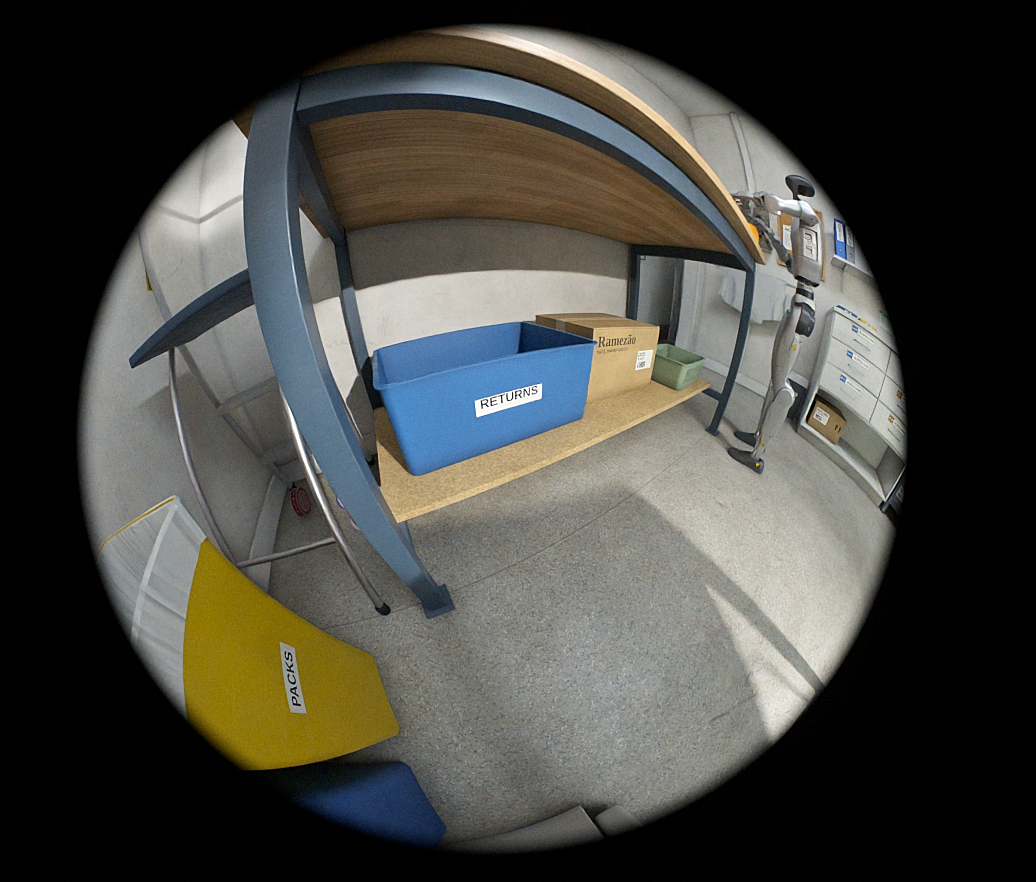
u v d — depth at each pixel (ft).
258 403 2.091
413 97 0.188
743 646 0.740
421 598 1.342
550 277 2.957
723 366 5.011
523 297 2.977
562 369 1.749
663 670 0.899
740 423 3.113
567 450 1.829
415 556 1.194
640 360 2.415
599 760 0.481
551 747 0.638
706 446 2.731
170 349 0.621
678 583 1.413
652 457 2.694
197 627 0.180
